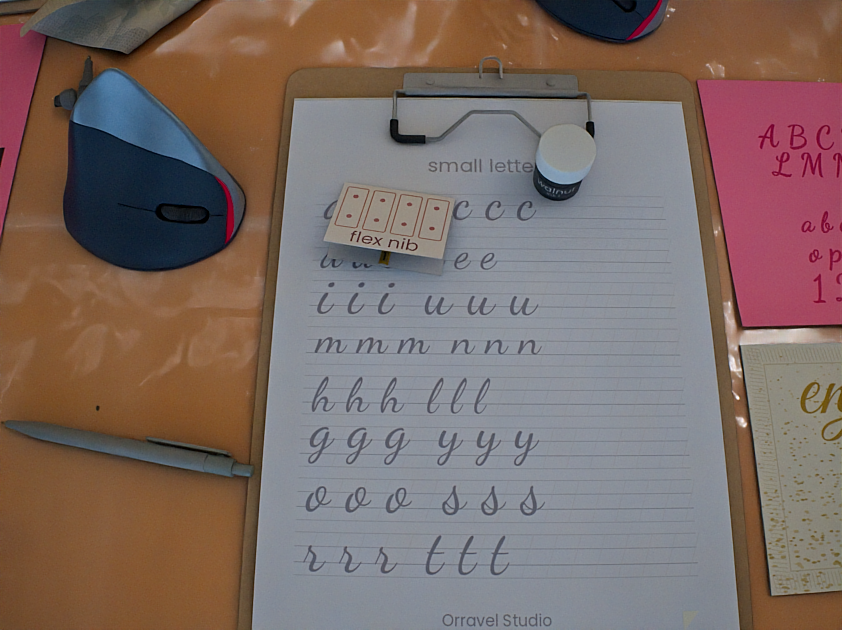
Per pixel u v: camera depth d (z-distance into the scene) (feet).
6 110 1.347
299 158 1.282
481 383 1.145
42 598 1.057
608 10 1.343
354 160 1.280
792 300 1.196
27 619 1.046
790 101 1.333
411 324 1.178
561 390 1.140
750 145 1.301
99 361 1.182
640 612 1.029
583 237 1.226
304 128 1.303
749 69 1.363
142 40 1.376
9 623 1.044
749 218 1.252
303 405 1.136
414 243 1.174
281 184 1.274
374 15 1.410
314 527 1.075
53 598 1.057
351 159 1.280
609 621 1.025
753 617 1.040
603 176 1.264
